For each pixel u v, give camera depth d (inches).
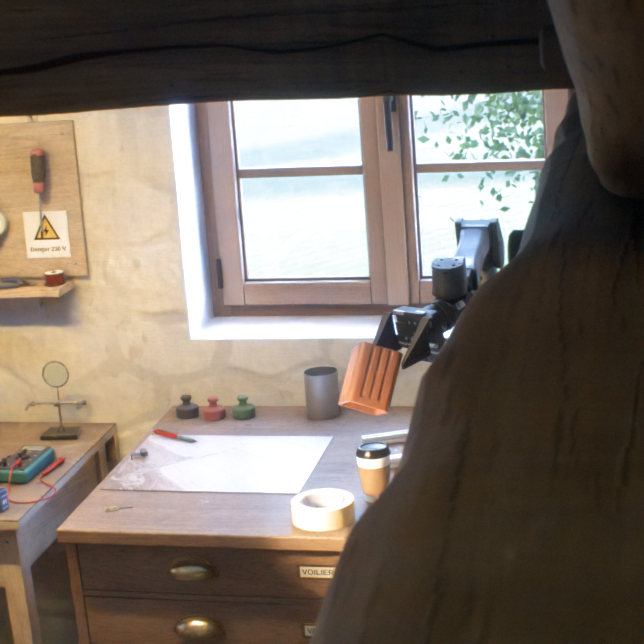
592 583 12.67
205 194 143.47
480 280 124.16
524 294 22.55
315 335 138.06
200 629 113.90
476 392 17.90
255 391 139.54
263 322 143.54
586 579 12.76
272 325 142.31
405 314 111.30
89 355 142.21
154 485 121.03
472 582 12.87
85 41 46.57
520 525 14.00
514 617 12.17
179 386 141.05
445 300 113.09
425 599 12.63
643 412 16.77
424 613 12.38
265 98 46.80
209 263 145.30
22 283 138.48
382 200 138.62
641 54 17.77
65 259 139.09
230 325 143.33
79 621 117.12
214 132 140.63
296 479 120.29
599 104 21.68
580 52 19.24
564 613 12.16
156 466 125.16
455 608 12.42
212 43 45.76
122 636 116.61
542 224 29.14
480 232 121.69
